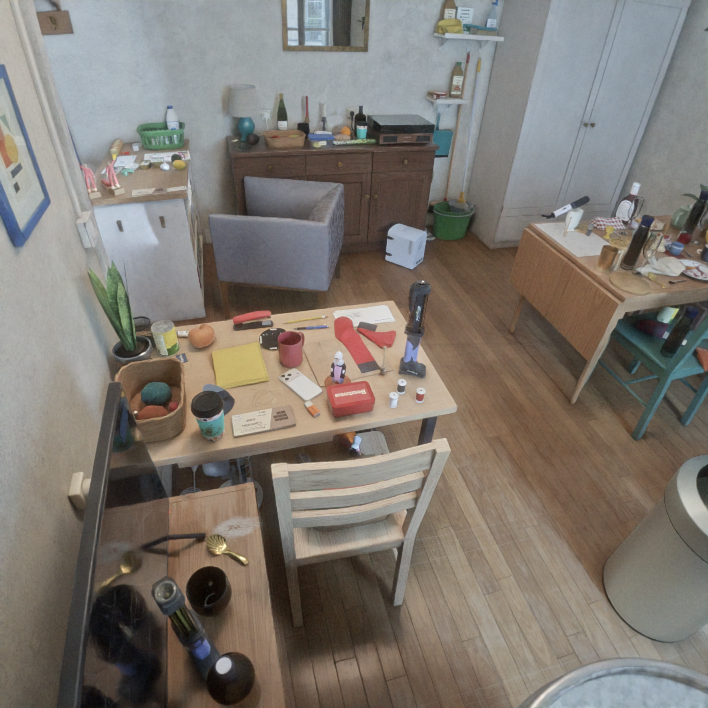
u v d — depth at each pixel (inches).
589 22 113.57
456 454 86.24
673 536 53.02
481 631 61.99
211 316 117.39
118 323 51.68
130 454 33.95
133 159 111.02
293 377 57.86
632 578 60.32
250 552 43.57
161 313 112.72
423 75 133.58
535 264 98.35
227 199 142.03
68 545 35.83
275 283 107.51
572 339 90.32
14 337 32.25
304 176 125.87
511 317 122.91
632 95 130.32
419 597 65.46
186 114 123.54
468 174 158.80
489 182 148.55
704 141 123.35
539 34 114.01
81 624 21.11
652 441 90.37
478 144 151.24
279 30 116.59
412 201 139.77
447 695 55.80
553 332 118.40
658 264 85.98
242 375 57.76
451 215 151.79
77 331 45.52
